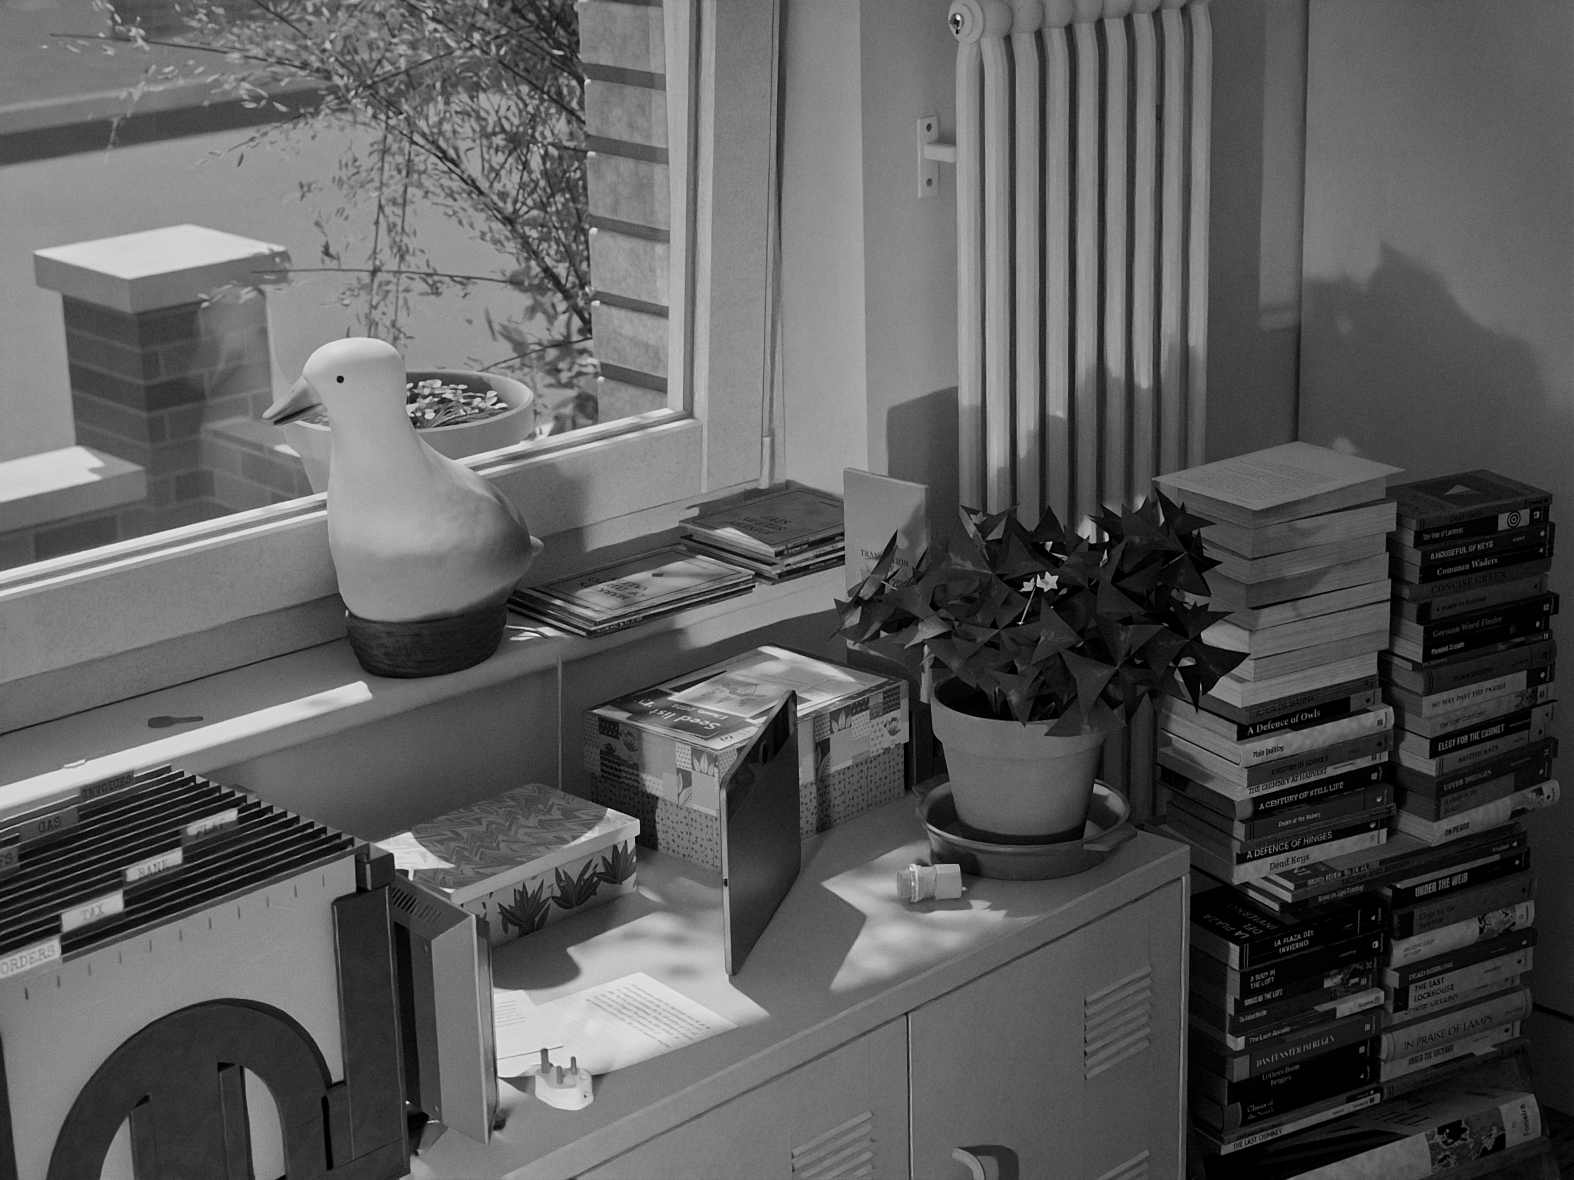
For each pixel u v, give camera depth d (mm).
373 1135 2455
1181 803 3289
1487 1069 3589
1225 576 3166
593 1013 2760
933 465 3499
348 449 2973
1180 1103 3167
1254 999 3262
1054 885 3002
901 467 3465
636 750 3084
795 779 3008
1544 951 3808
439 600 3017
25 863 2382
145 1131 2290
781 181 3429
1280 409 3895
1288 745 3202
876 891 2999
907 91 3351
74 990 2231
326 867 2378
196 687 3039
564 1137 2544
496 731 3155
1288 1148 3476
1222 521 3159
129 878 2328
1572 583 3657
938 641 2966
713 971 2837
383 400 2954
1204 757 3238
